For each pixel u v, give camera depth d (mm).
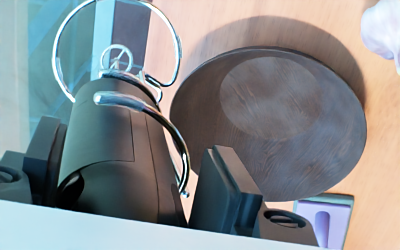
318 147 602
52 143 140
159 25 562
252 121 614
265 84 582
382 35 485
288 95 586
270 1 527
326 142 595
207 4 540
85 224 88
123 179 165
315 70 553
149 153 193
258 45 558
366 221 681
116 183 163
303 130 610
